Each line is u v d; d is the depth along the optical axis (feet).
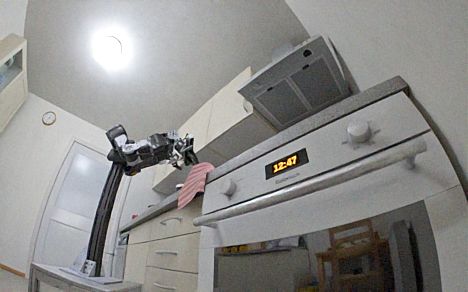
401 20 0.405
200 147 4.686
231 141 4.391
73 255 4.843
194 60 5.029
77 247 5.104
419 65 0.506
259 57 5.020
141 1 2.883
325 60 2.545
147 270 2.613
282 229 1.074
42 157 4.608
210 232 1.549
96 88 5.247
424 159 0.603
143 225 3.478
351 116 0.988
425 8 0.216
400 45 0.564
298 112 3.718
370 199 0.767
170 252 2.038
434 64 0.383
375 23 0.650
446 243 0.423
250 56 4.993
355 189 0.843
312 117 1.225
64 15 2.158
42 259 3.675
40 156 4.527
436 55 0.335
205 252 1.498
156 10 3.268
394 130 0.759
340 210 0.865
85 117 6.461
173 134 2.544
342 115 1.051
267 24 3.979
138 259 3.109
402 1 0.299
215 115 4.835
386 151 0.614
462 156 0.436
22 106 3.678
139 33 3.808
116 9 2.844
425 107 0.660
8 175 3.080
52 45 2.838
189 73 5.468
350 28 1.095
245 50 4.796
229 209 1.179
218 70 5.449
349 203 0.842
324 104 3.460
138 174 6.543
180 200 2.176
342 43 1.685
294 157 1.207
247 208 1.078
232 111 4.203
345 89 3.060
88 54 3.856
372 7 0.542
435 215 0.502
